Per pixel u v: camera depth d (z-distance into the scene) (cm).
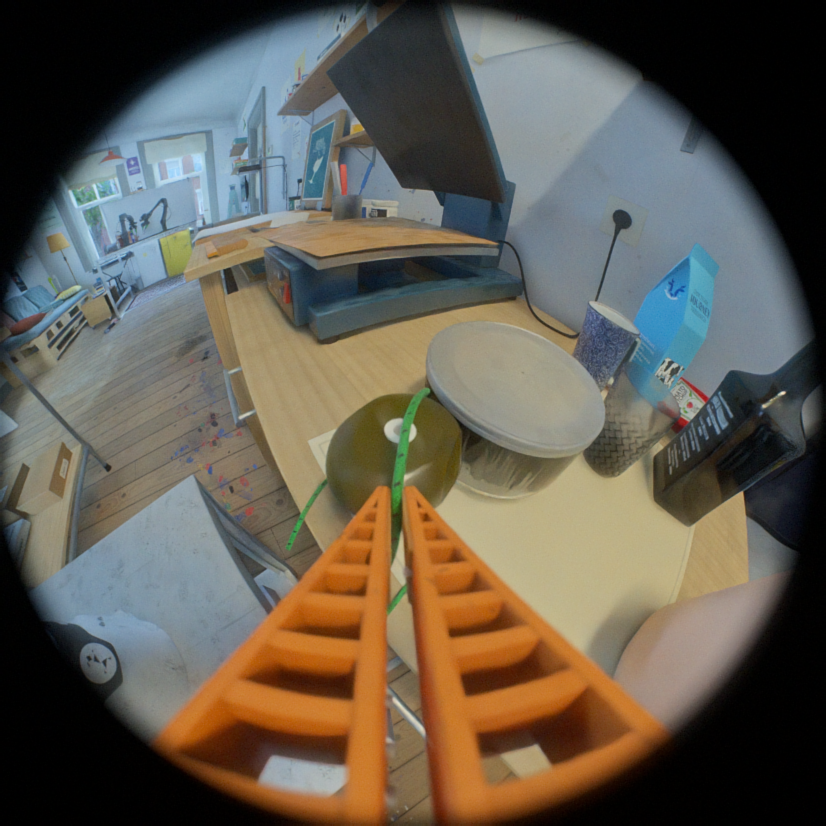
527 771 6.2
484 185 32.0
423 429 14.4
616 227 29.8
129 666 9.3
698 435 17.0
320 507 19.9
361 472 12.4
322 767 10.7
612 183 26.6
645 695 6.1
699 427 17.3
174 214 233.0
